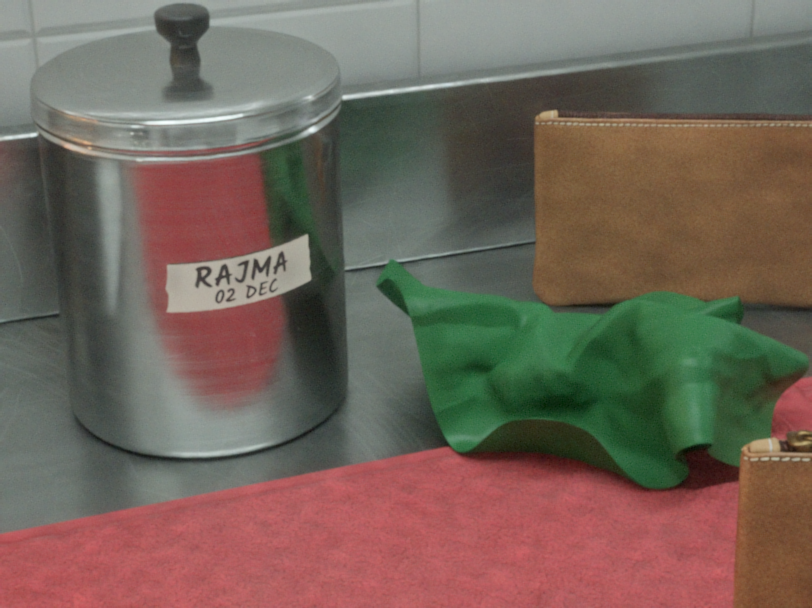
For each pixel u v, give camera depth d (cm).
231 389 71.5
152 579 64.5
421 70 90.0
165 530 67.5
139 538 67.0
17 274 84.6
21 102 83.9
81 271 70.7
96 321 71.2
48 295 85.6
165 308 69.6
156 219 67.8
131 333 70.5
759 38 93.9
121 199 67.8
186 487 71.2
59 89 69.0
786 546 53.7
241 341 70.7
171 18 69.7
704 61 92.1
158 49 73.3
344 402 77.6
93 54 72.9
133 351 70.9
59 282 73.0
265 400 72.4
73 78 70.0
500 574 64.4
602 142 82.2
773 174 82.0
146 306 69.7
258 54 72.5
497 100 89.1
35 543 66.8
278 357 71.9
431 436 74.7
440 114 88.3
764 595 54.7
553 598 62.9
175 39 70.2
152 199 67.4
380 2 87.7
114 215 68.2
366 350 82.3
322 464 72.7
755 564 54.2
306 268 71.3
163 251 68.4
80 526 67.9
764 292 84.6
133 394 71.8
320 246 71.9
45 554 66.1
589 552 65.6
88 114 66.8
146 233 68.2
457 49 90.2
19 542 66.9
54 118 68.0
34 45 82.9
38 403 78.0
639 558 65.2
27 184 82.8
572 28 91.8
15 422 76.5
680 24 93.8
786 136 81.3
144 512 68.7
